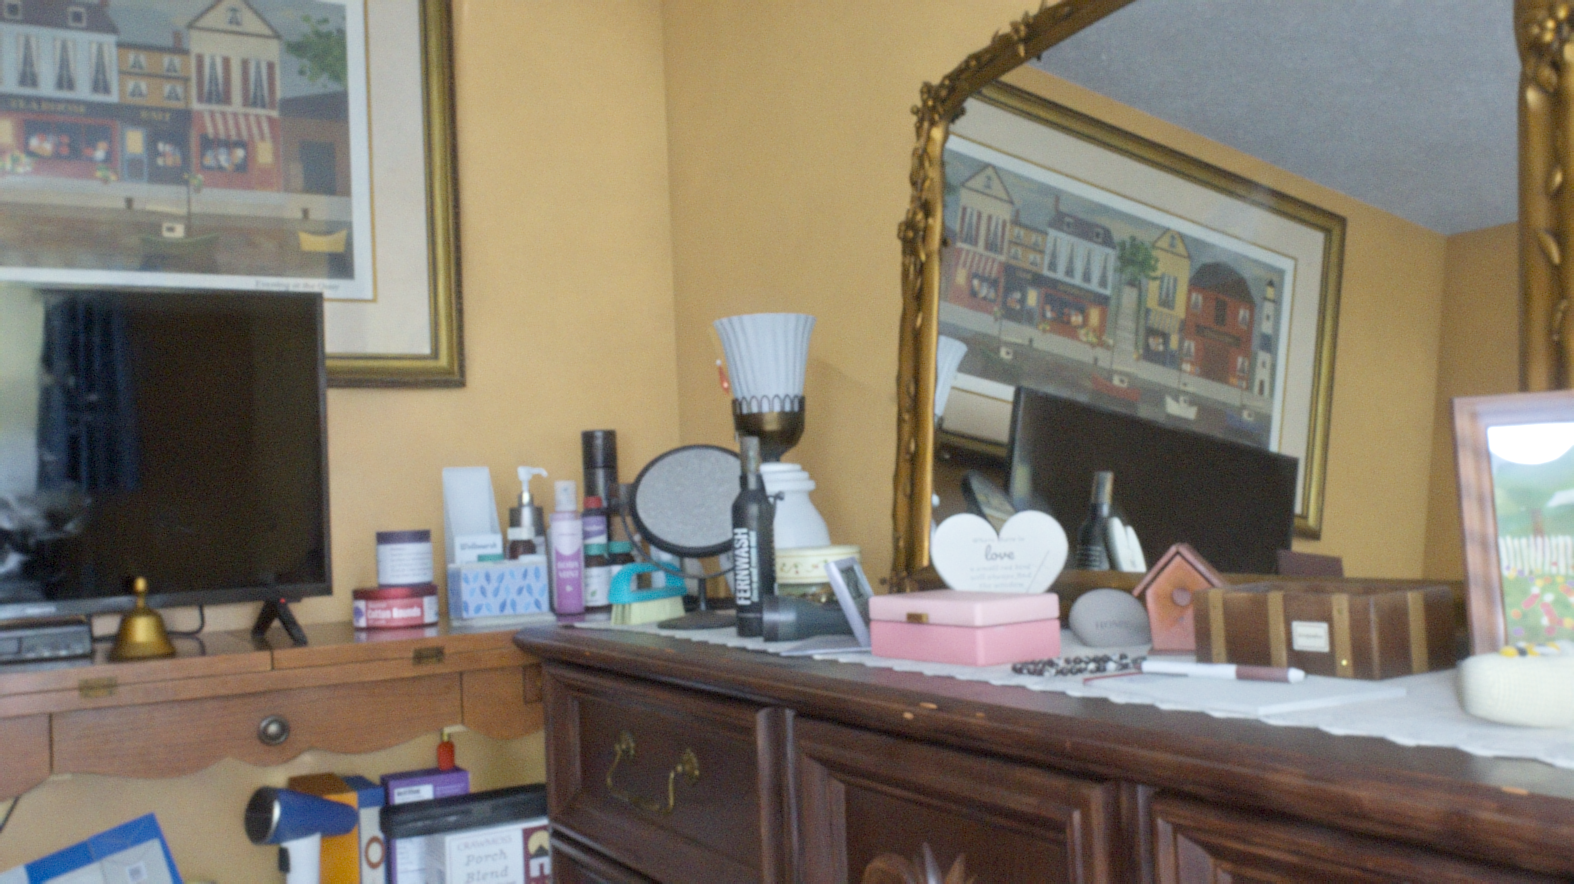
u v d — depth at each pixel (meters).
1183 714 0.919
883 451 1.983
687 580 2.314
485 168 2.422
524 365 2.434
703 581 1.754
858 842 1.212
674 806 1.495
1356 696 0.925
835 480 2.097
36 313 1.804
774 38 2.235
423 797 2.070
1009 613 1.225
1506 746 0.756
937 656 1.248
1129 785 0.915
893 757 1.126
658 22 2.603
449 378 2.332
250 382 1.934
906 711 1.080
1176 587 1.231
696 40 2.480
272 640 1.918
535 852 1.977
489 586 2.001
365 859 2.042
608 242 2.526
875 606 1.321
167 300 1.886
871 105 1.994
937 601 1.248
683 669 1.430
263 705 1.776
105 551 1.828
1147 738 0.865
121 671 1.677
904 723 1.087
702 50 2.460
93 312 1.838
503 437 2.408
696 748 1.500
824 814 1.239
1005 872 1.035
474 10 2.430
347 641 1.845
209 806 2.143
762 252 2.282
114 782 2.082
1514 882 0.663
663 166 2.590
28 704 1.628
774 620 1.489
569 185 2.496
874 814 1.189
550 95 2.489
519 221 2.446
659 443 2.551
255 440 1.932
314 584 1.960
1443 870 0.694
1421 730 0.815
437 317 2.338
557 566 2.146
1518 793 0.658
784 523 1.817
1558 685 0.789
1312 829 0.770
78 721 1.673
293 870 1.867
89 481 1.824
